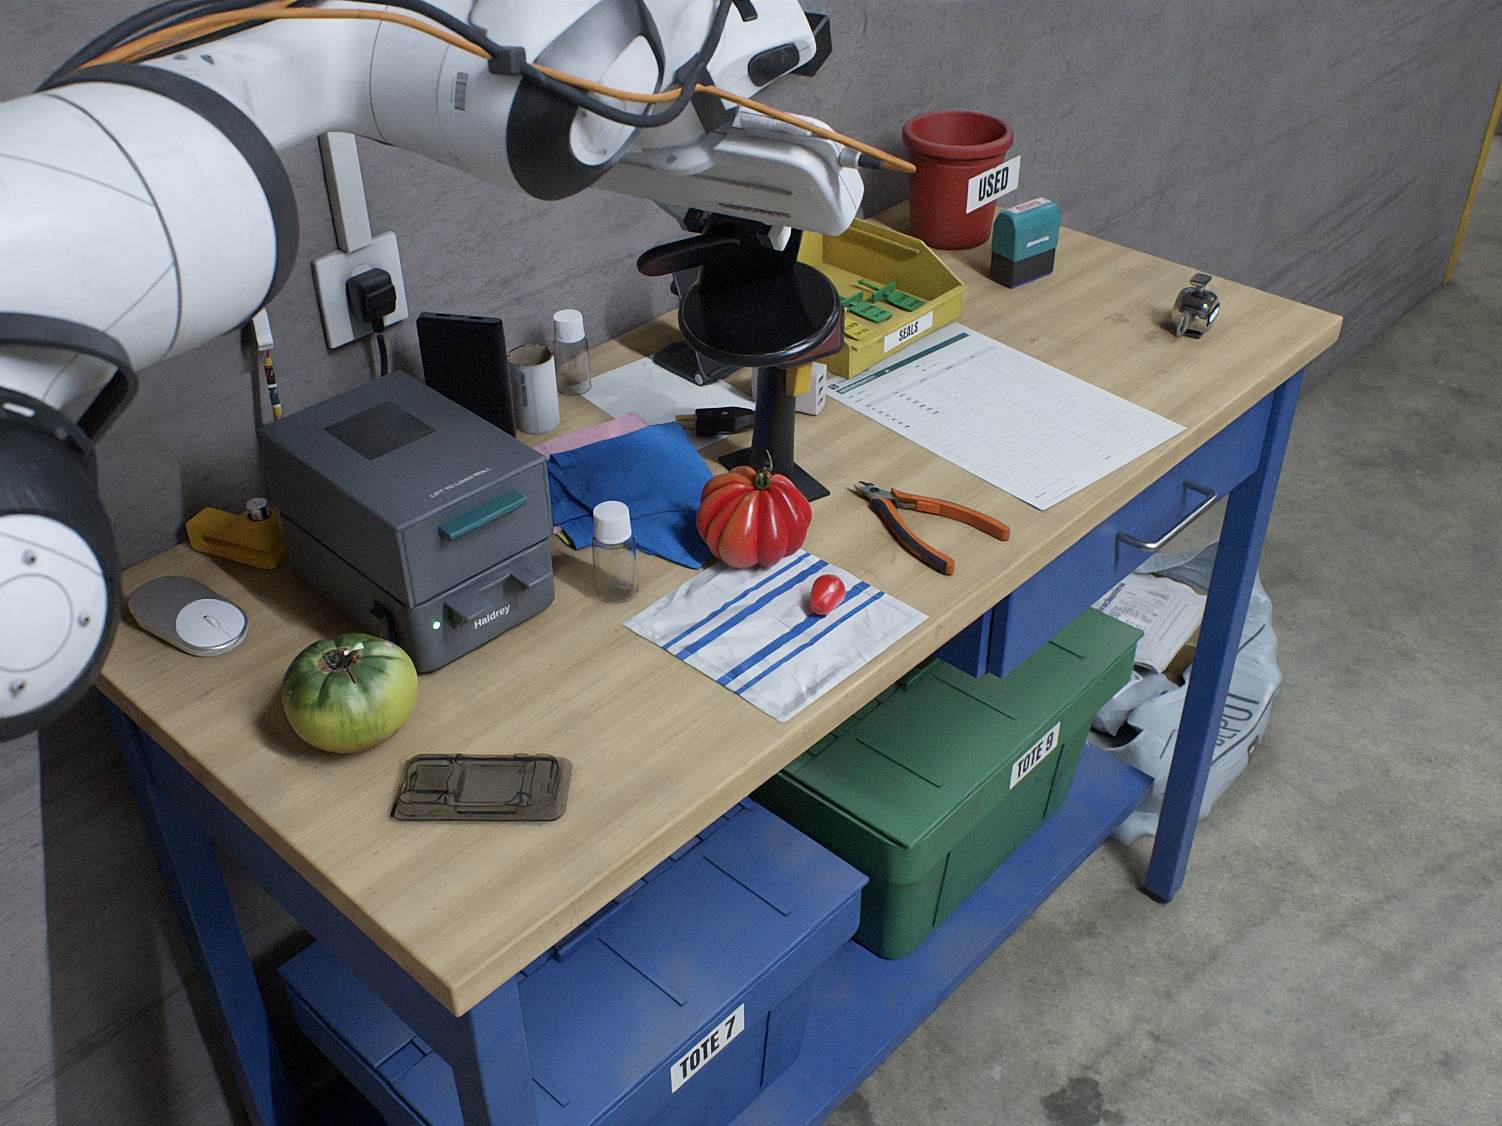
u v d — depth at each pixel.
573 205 1.471
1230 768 2.241
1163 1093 1.882
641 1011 1.429
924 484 1.346
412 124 0.766
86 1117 1.482
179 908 1.408
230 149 0.583
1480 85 3.326
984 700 1.780
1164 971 2.035
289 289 1.270
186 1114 1.586
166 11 0.666
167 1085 1.547
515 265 1.447
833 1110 1.682
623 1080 1.368
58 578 0.491
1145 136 2.277
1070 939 2.081
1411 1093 1.878
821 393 1.444
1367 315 3.390
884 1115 1.862
